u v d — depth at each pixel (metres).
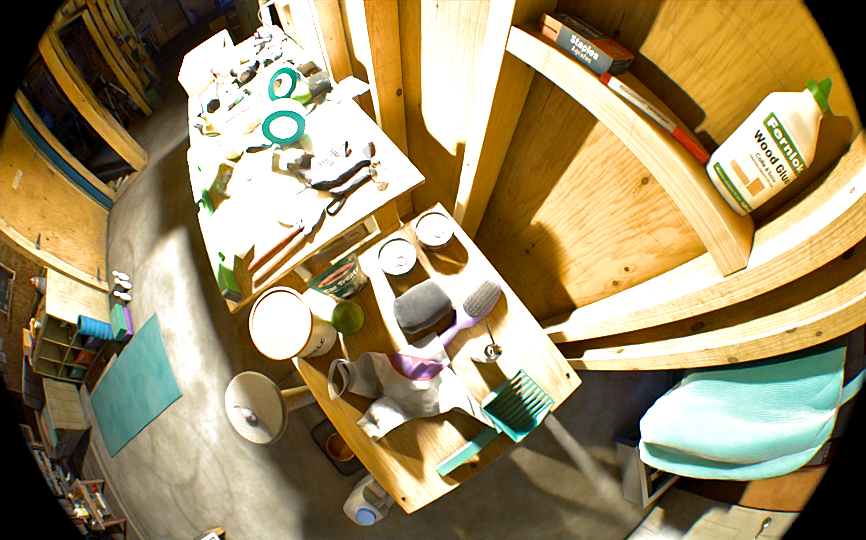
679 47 0.155
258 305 0.439
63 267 0.696
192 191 1.552
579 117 0.349
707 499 0.546
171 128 1.833
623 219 0.386
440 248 0.652
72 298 0.747
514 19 0.240
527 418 0.533
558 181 0.476
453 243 0.669
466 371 0.570
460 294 0.628
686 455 0.196
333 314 0.540
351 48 0.836
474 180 0.568
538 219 0.601
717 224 0.173
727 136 0.164
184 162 1.655
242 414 0.662
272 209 0.647
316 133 0.735
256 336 0.420
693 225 0.202
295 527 0.879
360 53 0.808
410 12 0.474
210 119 0.556
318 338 0.478
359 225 1.270
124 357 1.084
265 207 0.648
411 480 0.481
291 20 1.115
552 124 0.404
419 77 0.636
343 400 0.540
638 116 0.201
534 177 0.529
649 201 0.322
